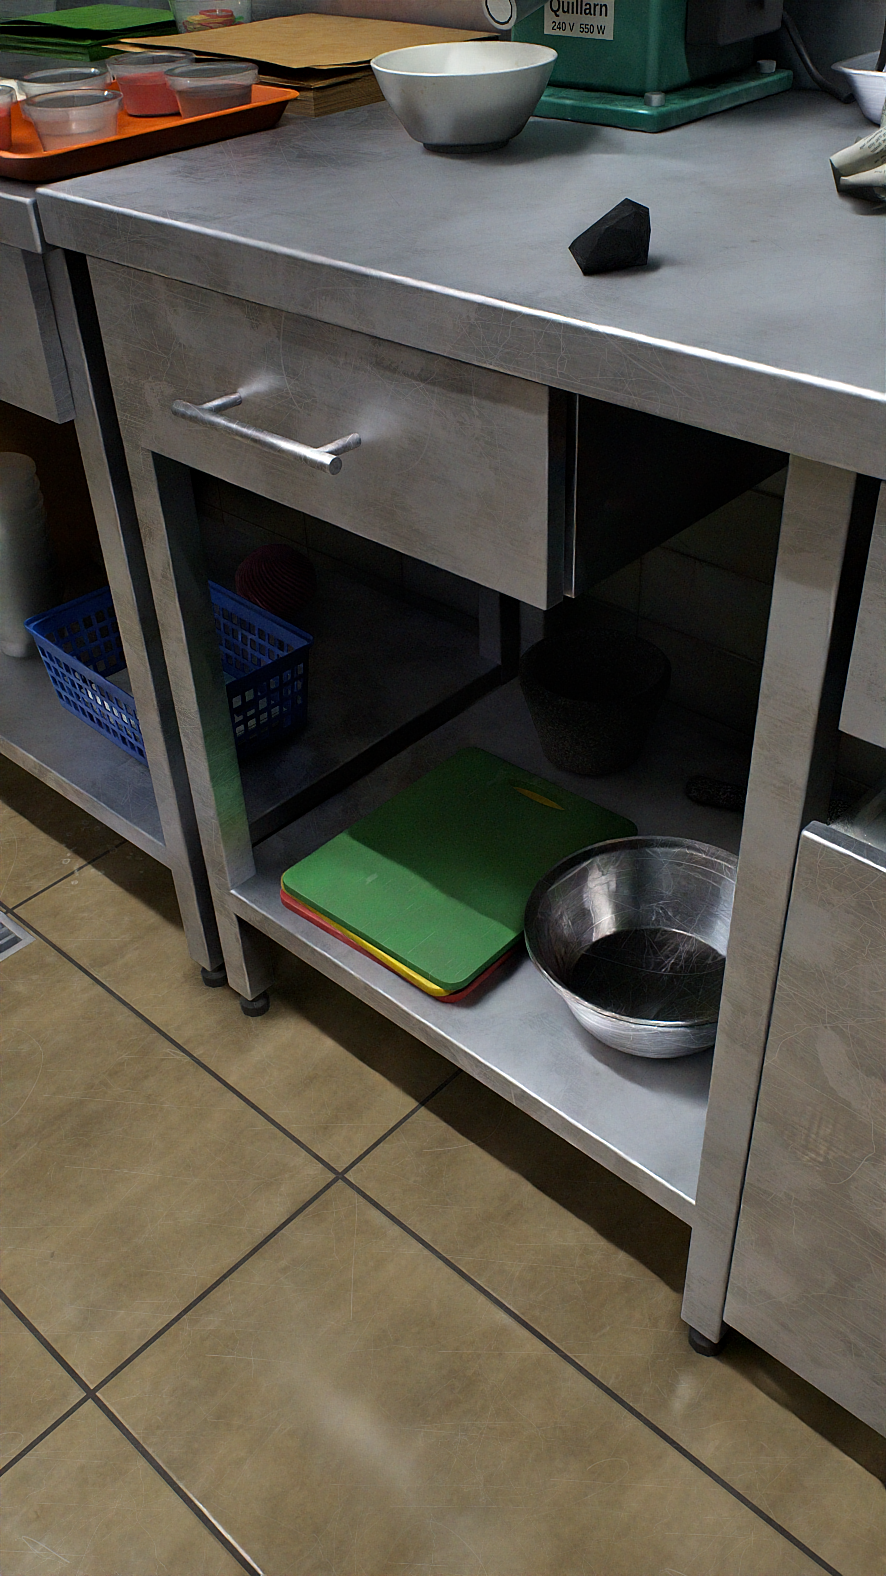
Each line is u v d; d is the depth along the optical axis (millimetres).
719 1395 1131
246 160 1012
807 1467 1081
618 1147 1097
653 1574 1022
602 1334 1180
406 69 1032
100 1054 1465
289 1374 1162
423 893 1307
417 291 756
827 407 613
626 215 739
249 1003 1494
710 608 1502
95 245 950
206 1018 1501
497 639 1680
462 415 789
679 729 1567
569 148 999
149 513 1125
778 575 709
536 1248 1251
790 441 635
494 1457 1098
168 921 1633
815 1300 975
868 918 761
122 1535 1061
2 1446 1122
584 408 759
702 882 1259
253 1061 1448
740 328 668
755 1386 1136
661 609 1554
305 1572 1033
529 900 1207
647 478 838
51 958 1589
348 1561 1038
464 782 1448
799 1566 1022
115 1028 1495
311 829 1446
